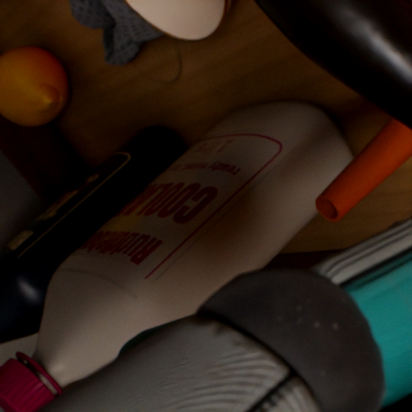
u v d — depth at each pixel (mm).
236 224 484
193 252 473
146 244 476
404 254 97
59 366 482
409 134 360
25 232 629
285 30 186
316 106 516
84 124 760
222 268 483
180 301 472
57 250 616
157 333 90
